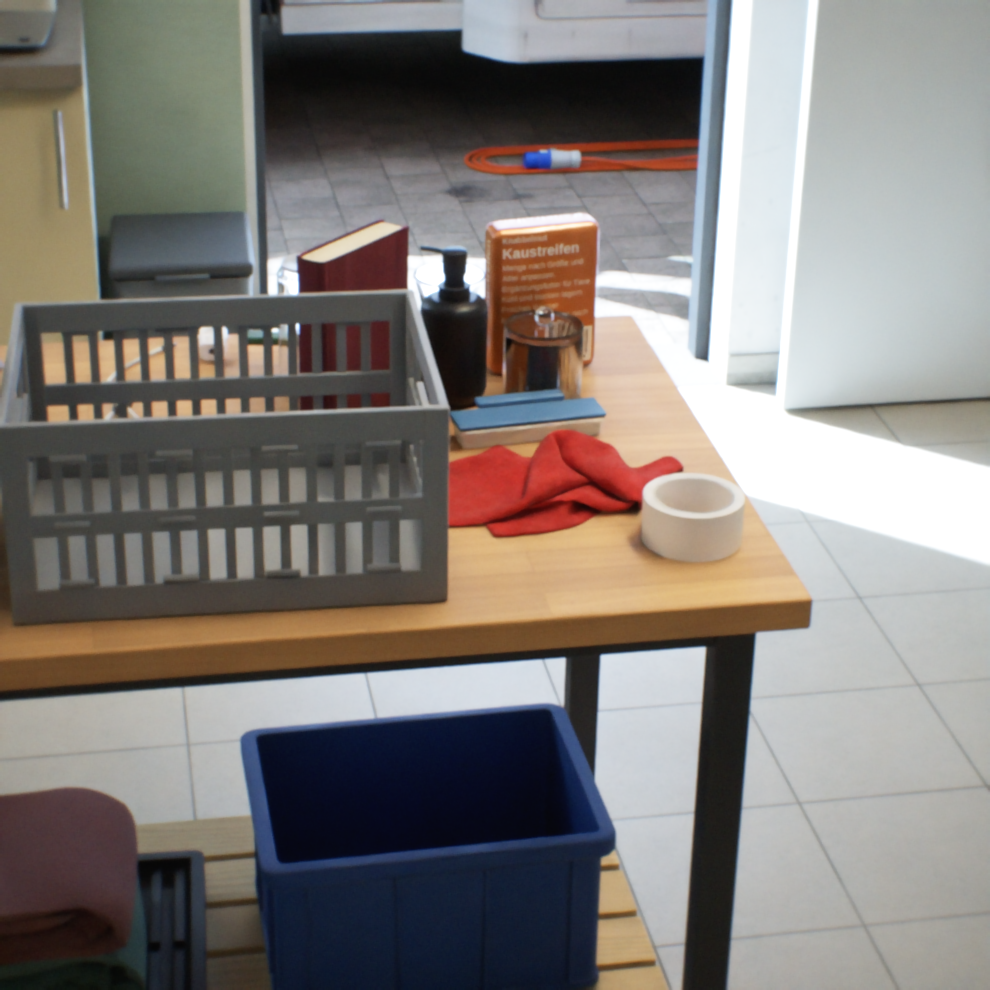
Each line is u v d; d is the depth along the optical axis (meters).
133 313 2.152
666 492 2.150
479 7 5.853
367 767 2.629
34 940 2.335
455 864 2.370
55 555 2.069
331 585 1.988
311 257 2.214
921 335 4.504
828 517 4.099
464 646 1.989
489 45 5.874
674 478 2.152
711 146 4.567
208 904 2.640
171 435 1.899
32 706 3.441
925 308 4.478
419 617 1.988
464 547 2.115
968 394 4.588
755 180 4.468
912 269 4.432
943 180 4.356
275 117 6.414
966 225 4.410
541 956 2.469
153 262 3.964
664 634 2.023
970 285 4.473
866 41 4.195
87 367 2.501
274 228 5.522
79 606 1.960
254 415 1.904
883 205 4.357
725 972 2.272
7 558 1.930
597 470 2.204
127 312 2.151
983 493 4.205
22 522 1.915
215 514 1.940
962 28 4.219
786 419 4.505
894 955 2.916
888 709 3.482
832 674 3.578
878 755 3.360
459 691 3.507
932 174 4.346
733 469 4.282
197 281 3.973
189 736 3.371
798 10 4.322
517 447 2.326
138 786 3.245
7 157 3.588
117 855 2.441
